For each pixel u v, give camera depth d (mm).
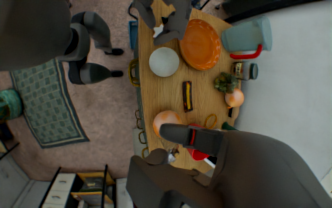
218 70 322
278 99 250
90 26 260
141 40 210
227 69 341
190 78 285
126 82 996
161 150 86
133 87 1038
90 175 923
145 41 214
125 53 915
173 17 102
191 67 277
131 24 804
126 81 993
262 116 321
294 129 185
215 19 268
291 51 172
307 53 122
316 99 115
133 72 998
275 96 261
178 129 103
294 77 182
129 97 1047
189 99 297
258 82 328
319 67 95
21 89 446
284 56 202
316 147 98
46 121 673
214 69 313
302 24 104
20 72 405
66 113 784
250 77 283
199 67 264
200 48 262
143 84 239
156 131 224
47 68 587
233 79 301
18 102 411
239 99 299
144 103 252
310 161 105
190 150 243
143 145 865
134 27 868
